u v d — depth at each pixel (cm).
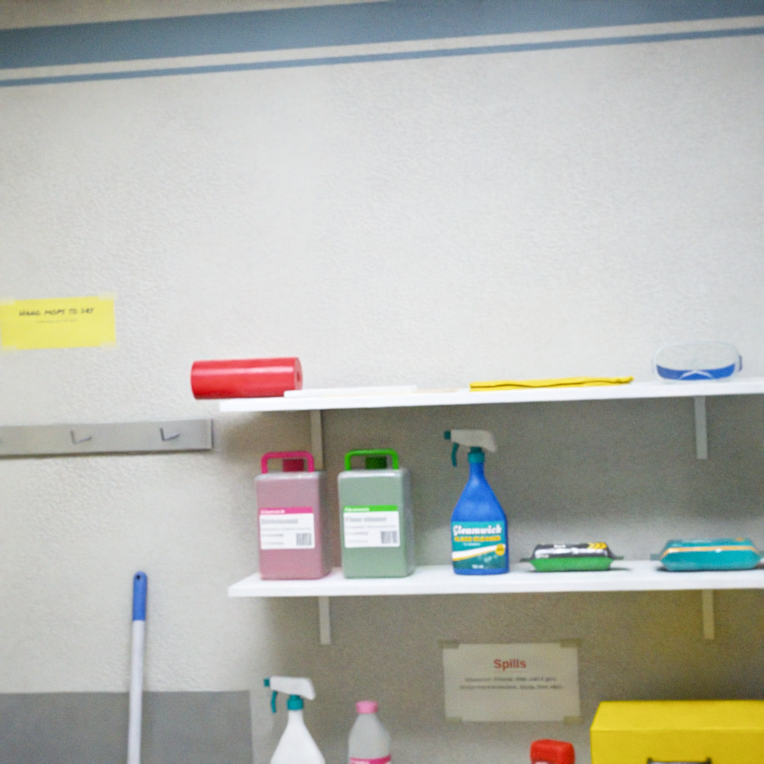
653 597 375.3
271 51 384.9
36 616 398.3
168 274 390.5
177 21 388.1
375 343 383.3
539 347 377.5
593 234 374.7
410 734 385.0
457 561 364.7
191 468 391.2
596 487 376.5
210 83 387.4
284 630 388.9
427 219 380.5
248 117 386.3
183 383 390.8
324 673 387.7
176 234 389.9
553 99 375.2
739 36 368.3
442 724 383.8
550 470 378.0
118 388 393.3
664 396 373.4
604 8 372.7
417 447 382.6
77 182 393.2
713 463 372.2
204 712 392.2
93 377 394.2
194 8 387.4
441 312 380.7
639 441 374.6
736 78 368.7
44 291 395.4
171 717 393.5
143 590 391.2
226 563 390.6
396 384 382.9
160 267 390.7
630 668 376.6
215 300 388.9
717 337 371.2
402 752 385.5
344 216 383.5
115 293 392.7
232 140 387.0
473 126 378.2
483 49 377.2
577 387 356.4
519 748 381.2
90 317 393.7
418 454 382.6
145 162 390.5
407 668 384.6
